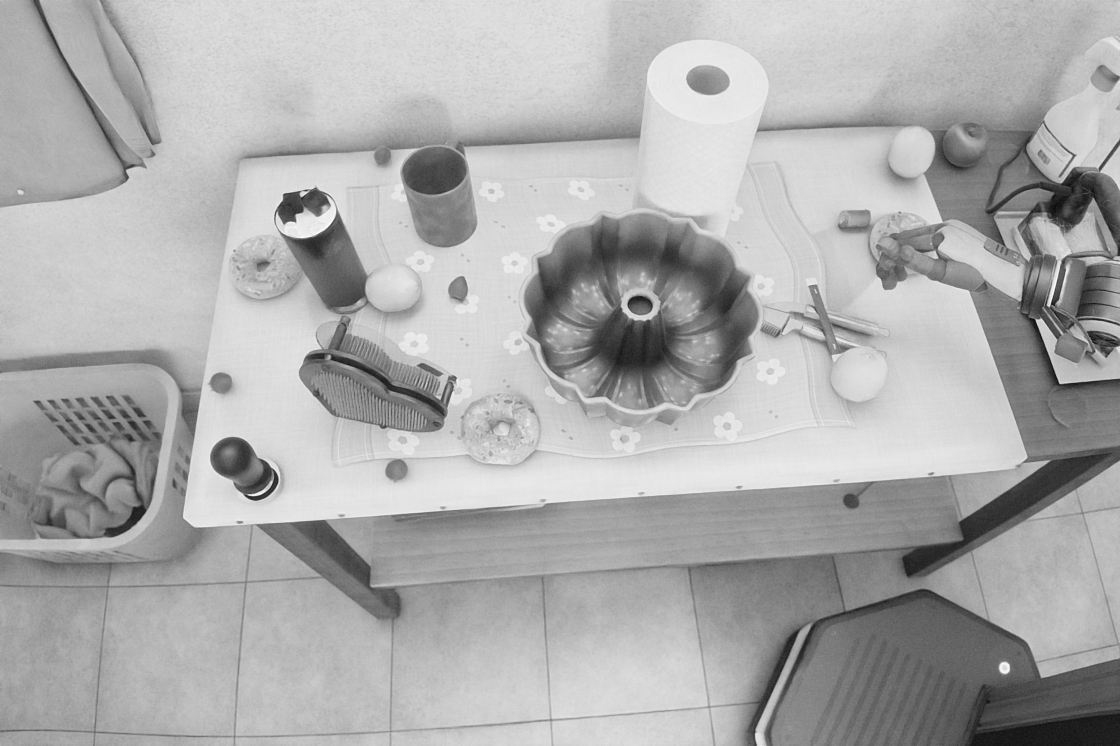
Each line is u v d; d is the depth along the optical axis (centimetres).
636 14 89.0
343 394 77.0
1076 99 94.1
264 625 150.7
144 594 153.0
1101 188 83.0
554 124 103.5
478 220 97.7
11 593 151.8
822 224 97.9
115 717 141.1
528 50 92.5
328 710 143.4
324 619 151.4
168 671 146.0
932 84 101.3
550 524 133.7
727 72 77.7
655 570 156.2
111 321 138.0
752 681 146.4
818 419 84.8
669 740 141.4
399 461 79.2
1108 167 117.9
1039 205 92.8
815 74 98.9
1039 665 146.6
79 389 146.9
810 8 89.6
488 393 86.1
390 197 99.3
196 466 82.3
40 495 145.3
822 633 126.7
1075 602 152.4
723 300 87.5
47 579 153.6
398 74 94.2
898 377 87.5
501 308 91.5
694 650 149.0
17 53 76.7
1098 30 92.2
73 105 84.2
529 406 82.5
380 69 93.3
